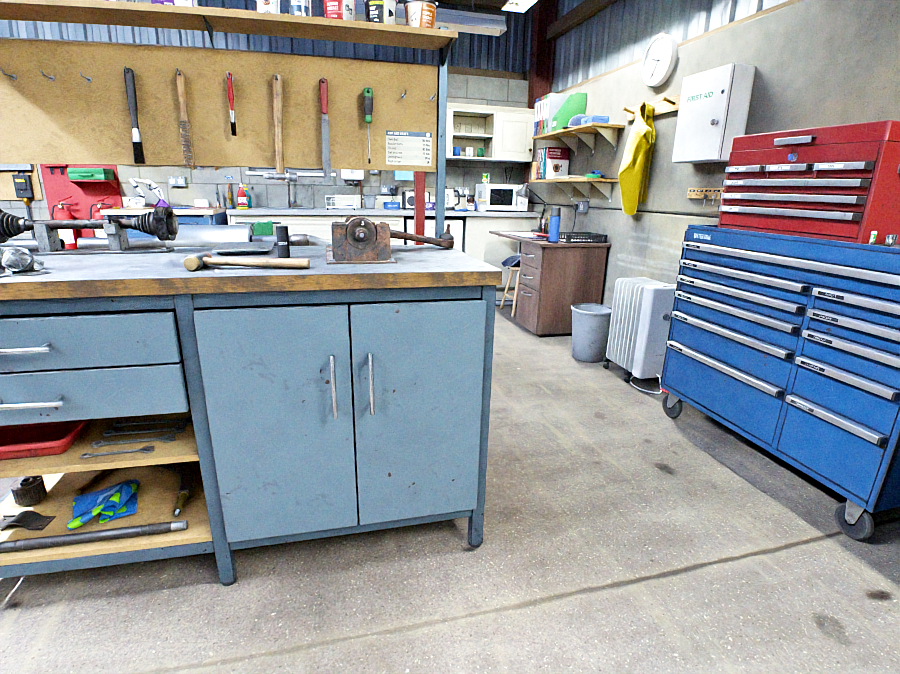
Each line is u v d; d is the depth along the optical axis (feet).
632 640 3.935
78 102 4.452
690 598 4.365
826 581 4.554
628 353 9.374
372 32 4.617
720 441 7.260
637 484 6.134
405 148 5.337
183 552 4.186
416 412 4.263
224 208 14.778
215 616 4.058
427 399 4.252
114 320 3.425
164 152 4.763
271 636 3.895
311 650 3.786
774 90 7.344
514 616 4.157
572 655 3.799
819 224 5.607
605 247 12.003
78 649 3.682
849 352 4.937
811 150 5.638
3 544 3.856
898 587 4.464
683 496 5.896
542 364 10.411
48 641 3.731
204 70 4.640
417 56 15.787
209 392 3.753
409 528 5.241
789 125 7.144
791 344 5.598
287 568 4.624
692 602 4.320
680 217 9.583
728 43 8.128
